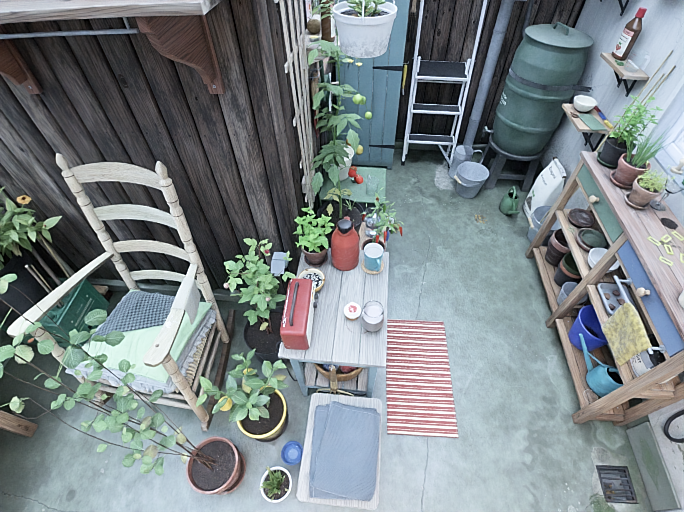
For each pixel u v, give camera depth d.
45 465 1.510
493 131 2.509
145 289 2.081
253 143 1.234
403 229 2.452
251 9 0.903
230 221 1.590
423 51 2.474
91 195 1.520
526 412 1.649
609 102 1.883
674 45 1.438
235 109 1.134
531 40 1.983
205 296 1.583
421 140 2.753
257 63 1.012
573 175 1.770
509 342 1.888
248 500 1.436
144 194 1.488
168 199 1.223
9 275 0.761
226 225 1.591
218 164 1.318
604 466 1.487
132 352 1.341
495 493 1.437
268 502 1.431
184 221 1.307
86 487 1.458
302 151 1.363
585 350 1.605
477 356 1.840
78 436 1.594
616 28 1.833
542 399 1.687
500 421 1.626
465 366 1.806
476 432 1.598
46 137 1.295
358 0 0.876
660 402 1.340
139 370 1.308
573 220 1.826
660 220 1.371
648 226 1.348
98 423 0.799
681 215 1.382
